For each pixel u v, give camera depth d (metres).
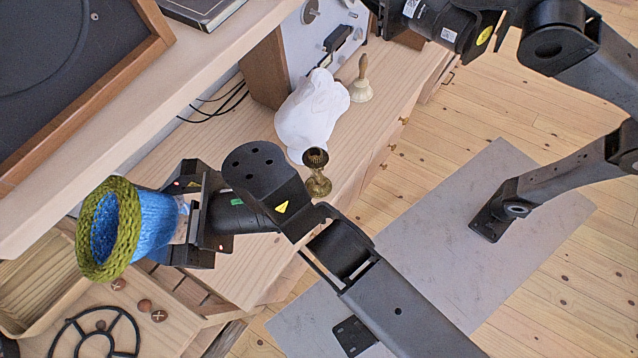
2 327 0.581
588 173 0.481
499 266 0.712
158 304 0.634
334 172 0.799
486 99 1.816
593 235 1.463
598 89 0.340
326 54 0.808
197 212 0.333
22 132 0.252
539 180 0.575
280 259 0.707
